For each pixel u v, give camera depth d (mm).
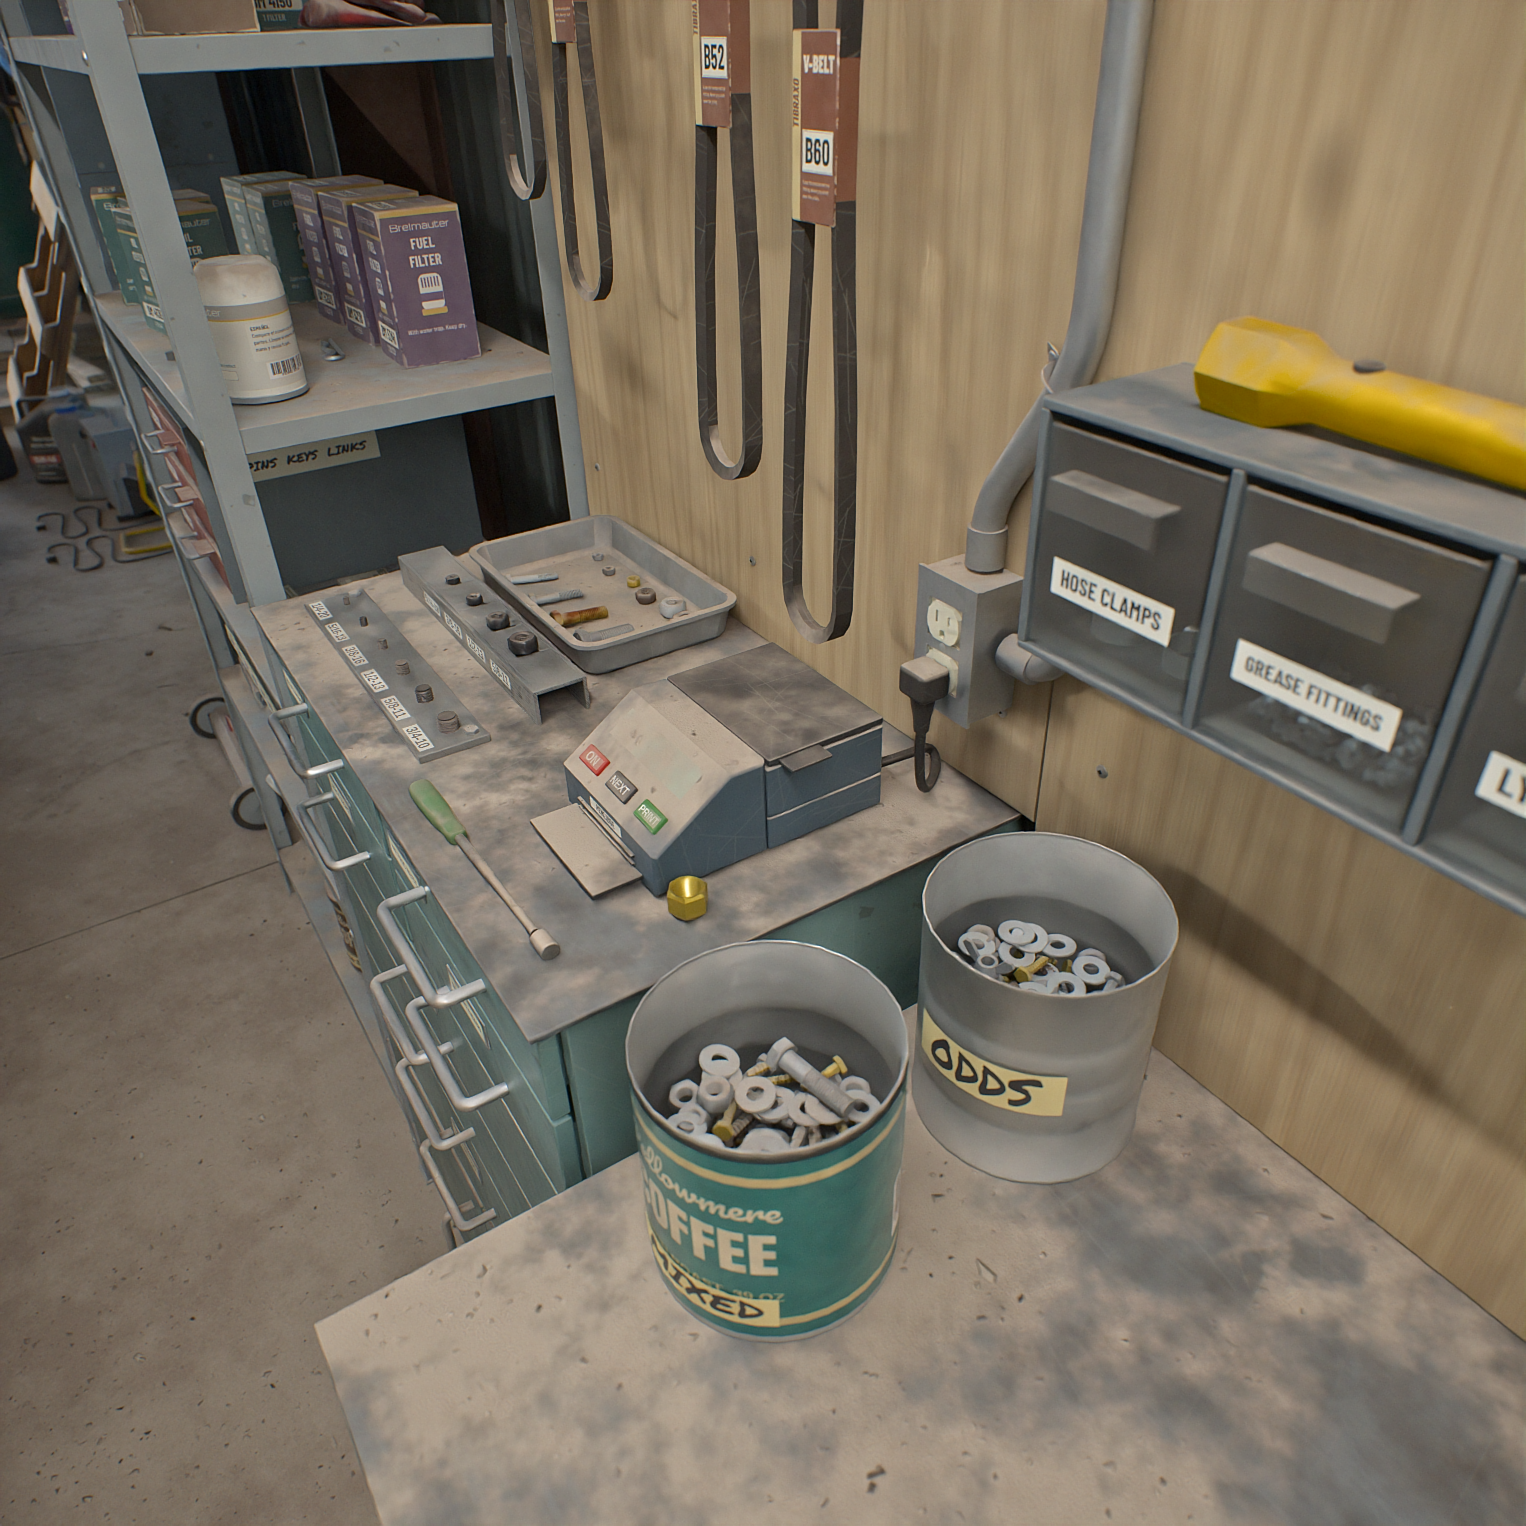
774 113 861
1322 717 506
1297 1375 642
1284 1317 670
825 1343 665
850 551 871
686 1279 659
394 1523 591
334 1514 1422
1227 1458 607
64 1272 1708
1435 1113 653
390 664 1105
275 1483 1454
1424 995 634
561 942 780
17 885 2483
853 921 847
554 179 1202
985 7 667
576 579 1271
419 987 836
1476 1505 585
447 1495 602
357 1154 1871
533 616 1156
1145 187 617
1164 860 770
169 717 3068
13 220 6044
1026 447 723
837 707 865
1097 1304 680
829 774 849
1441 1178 664
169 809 2708
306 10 1233
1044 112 656
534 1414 635
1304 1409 627
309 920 2361
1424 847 491
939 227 756
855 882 825
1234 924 736
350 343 1474
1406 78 493
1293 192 551
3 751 2946
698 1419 631
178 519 1964
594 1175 765
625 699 894
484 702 1055
